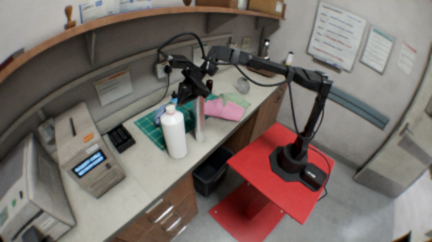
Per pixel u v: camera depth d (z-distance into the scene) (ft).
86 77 1.573
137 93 2.557
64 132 1.110
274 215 3.976
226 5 2.183
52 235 0.562
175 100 2.850
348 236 3.051
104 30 1.521
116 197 1.433
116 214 1.270
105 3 0.886
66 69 1.280
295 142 2.083
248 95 3.482
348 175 5.109
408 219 2.364
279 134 2.744
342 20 3.356
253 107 3.136
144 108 2.782
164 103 2.973
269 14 3.547
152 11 1.243
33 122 0.980
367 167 4.247
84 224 1.011
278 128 2.870
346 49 3.764
